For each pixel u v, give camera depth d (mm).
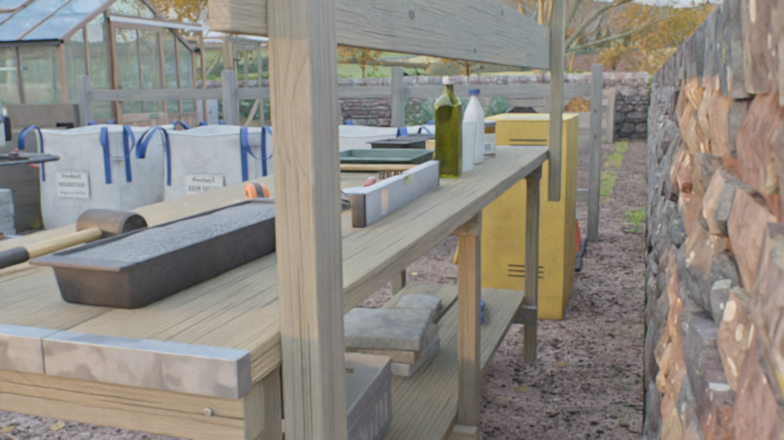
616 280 4296
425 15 1247
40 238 1302
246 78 17266
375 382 1728
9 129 3133
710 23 989
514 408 2630
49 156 3210
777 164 478
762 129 590
